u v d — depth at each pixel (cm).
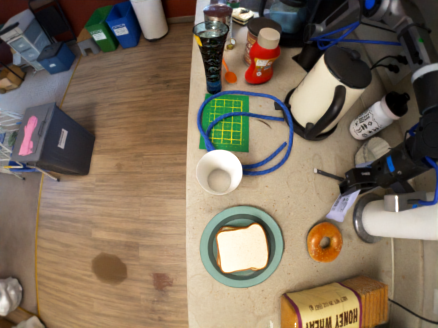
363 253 38.7
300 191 44.5
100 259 120.2
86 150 138.0
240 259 37.0
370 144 43.6
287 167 46.4
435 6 20.1
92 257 120.6
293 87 53.9
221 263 36.8
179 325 105.8
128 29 159.9
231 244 38.0
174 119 153.7
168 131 150.5
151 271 118.6
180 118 153.8
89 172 141.5
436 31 22.2
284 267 39.1
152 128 151.8
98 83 170.4
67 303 107.1
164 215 130.9
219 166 44.5
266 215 41.5
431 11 21.6
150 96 161.7
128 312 108.0
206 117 50.7
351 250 39.3
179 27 192.3
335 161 46.6
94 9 158.0
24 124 94.1
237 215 41.8
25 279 110.4
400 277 33.0
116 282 115.1
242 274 38.0
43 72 185.0
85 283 113.7
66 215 130.4
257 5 92.0
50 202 133.6
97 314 106.0
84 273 116.3
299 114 44.5
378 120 37.0
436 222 19.3
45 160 93.4
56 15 143.0
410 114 35.2
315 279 37.7
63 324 100.3
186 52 177.8
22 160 86.7
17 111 167.8
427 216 21.3
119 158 144.6
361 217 40.5
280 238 39.8
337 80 30.1
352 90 29.9
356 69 29.0
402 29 16.8
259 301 36.8
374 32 42.0
